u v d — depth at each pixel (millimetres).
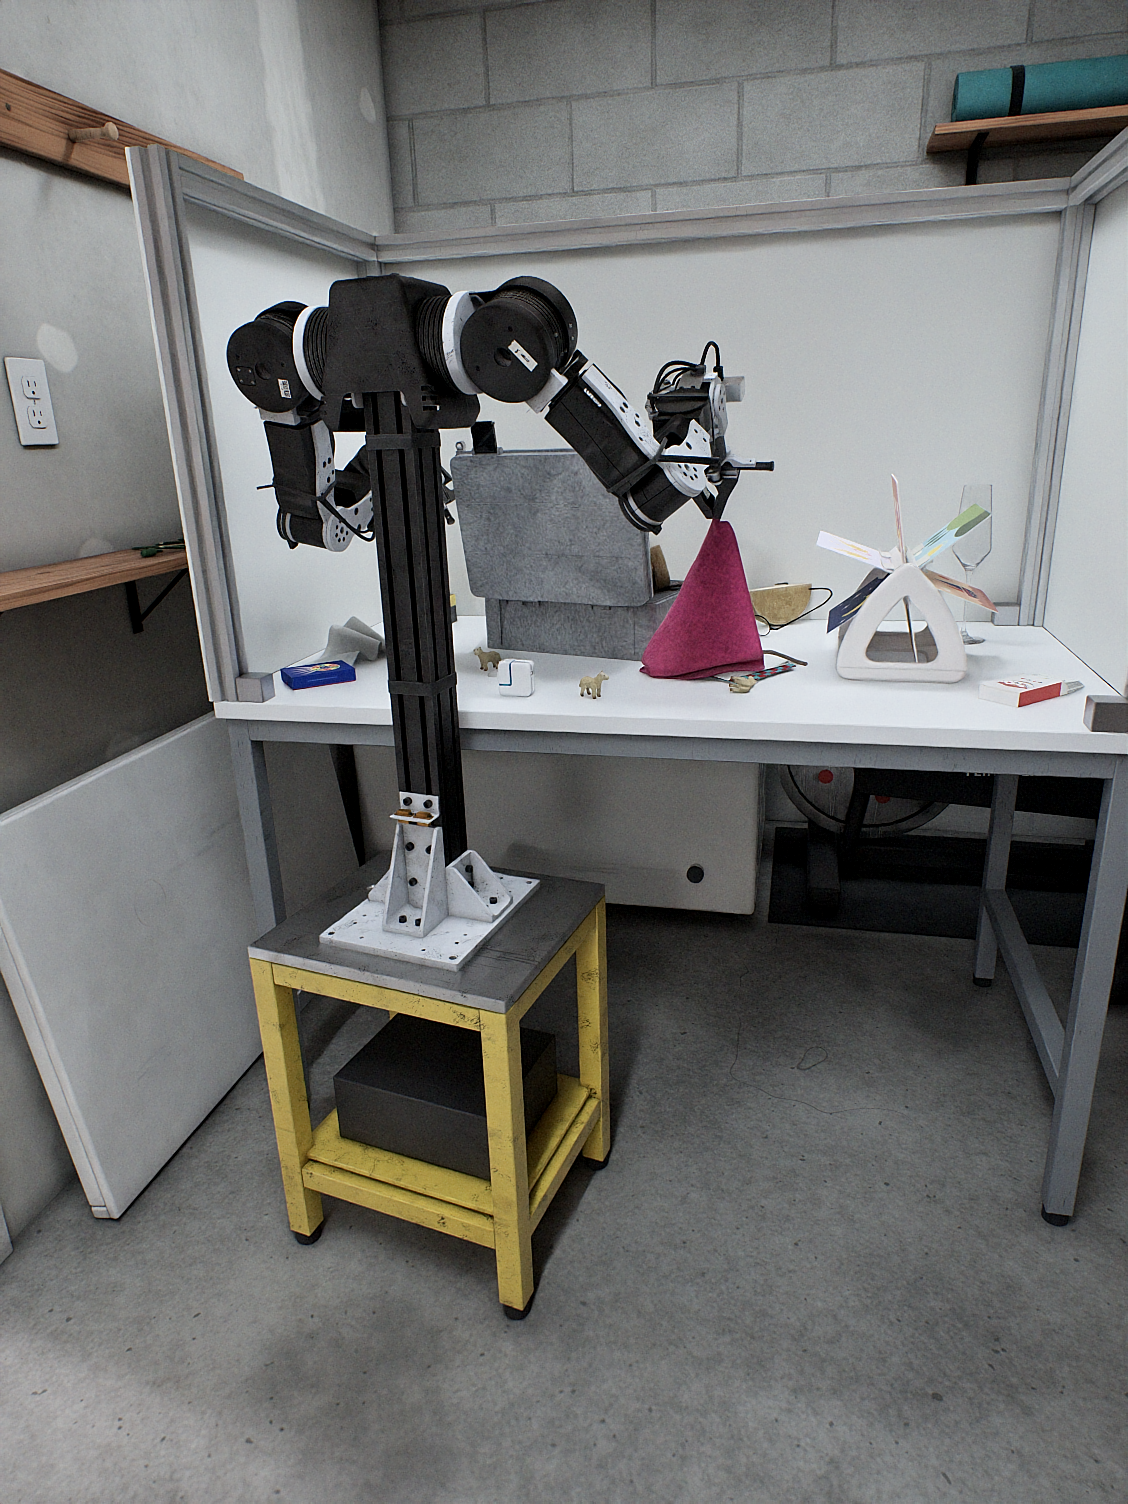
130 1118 1460
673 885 2200
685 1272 1307
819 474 1746
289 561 1592
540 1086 1371
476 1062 1349
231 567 1360
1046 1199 1358
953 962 2026
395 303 1014
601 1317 1245
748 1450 1078
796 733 1215
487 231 1709
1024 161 2152
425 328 1018
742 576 1393
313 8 2063
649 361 1753
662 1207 1417
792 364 1700
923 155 2192
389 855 1480
